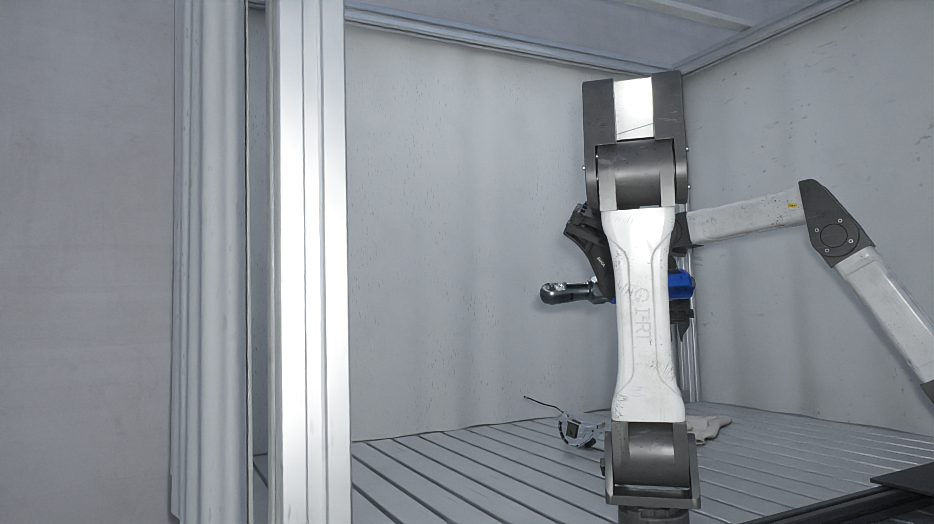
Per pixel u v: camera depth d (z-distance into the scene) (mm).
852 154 1439
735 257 1720
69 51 1302
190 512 650
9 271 1222
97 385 1278
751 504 892
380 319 1440
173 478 930
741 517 840
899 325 885
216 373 511
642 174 567
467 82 1600
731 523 823
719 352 1764
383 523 859
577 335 1684
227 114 488
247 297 339
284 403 343
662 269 568
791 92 1568
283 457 340
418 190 1516
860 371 1420
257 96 1359
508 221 1619
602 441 1321
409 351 1465
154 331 1336
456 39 1547
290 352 347
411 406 1456
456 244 1537
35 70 1270
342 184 368
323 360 357
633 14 2115
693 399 1788
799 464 1095
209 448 520
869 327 1405
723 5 2350
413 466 1161
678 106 569
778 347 1604
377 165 1471
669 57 2183
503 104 1642
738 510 868
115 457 1283
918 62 1314
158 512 1312
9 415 1204
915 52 1319
